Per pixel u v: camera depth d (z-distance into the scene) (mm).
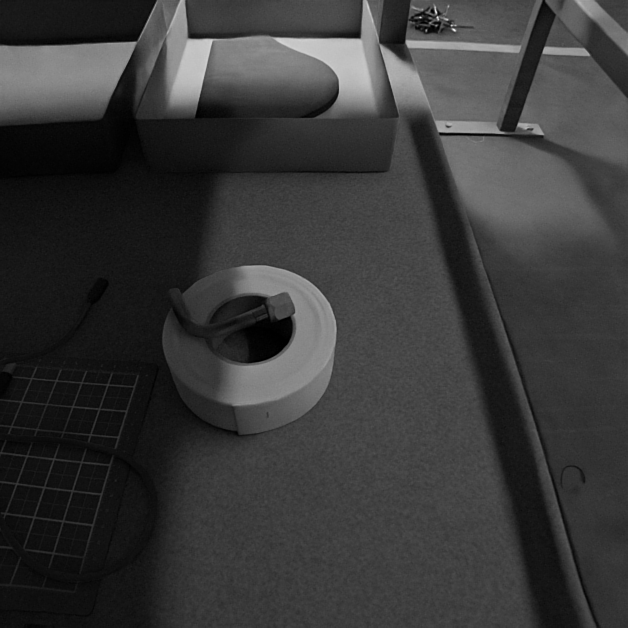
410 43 1464
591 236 961
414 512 405
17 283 550
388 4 868
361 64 865
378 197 648
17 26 912
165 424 450
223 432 446
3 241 591
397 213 630
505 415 460
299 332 449
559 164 1105
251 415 415
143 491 413
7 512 394
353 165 670
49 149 637
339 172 680
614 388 752
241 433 440
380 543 390
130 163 686
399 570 378
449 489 417
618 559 601
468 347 506
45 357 487
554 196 1033
